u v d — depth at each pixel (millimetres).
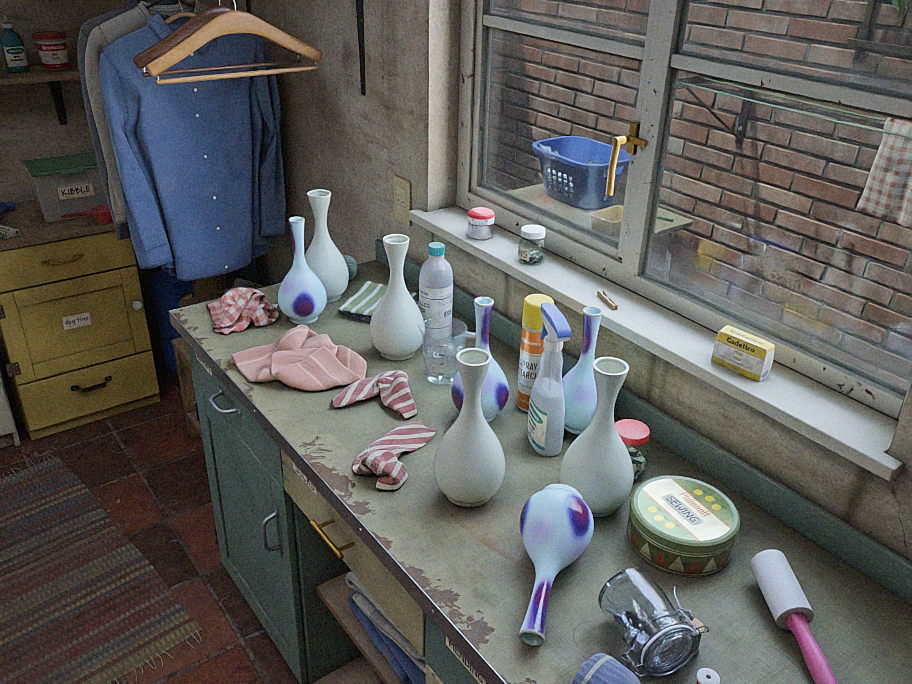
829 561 1291
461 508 1376
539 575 1183
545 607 1146
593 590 1223
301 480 1600
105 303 2948
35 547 2532
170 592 2386
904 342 2811
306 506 1617
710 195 3289
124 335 3039
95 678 2127
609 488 1312
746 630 1166
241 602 2359
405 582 1255
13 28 2798
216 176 2433
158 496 2754
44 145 2996
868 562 1255
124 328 3028
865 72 2681
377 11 1981
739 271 3274
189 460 2927
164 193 2336
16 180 2989
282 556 1844
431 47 1869
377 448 1495
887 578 1236
